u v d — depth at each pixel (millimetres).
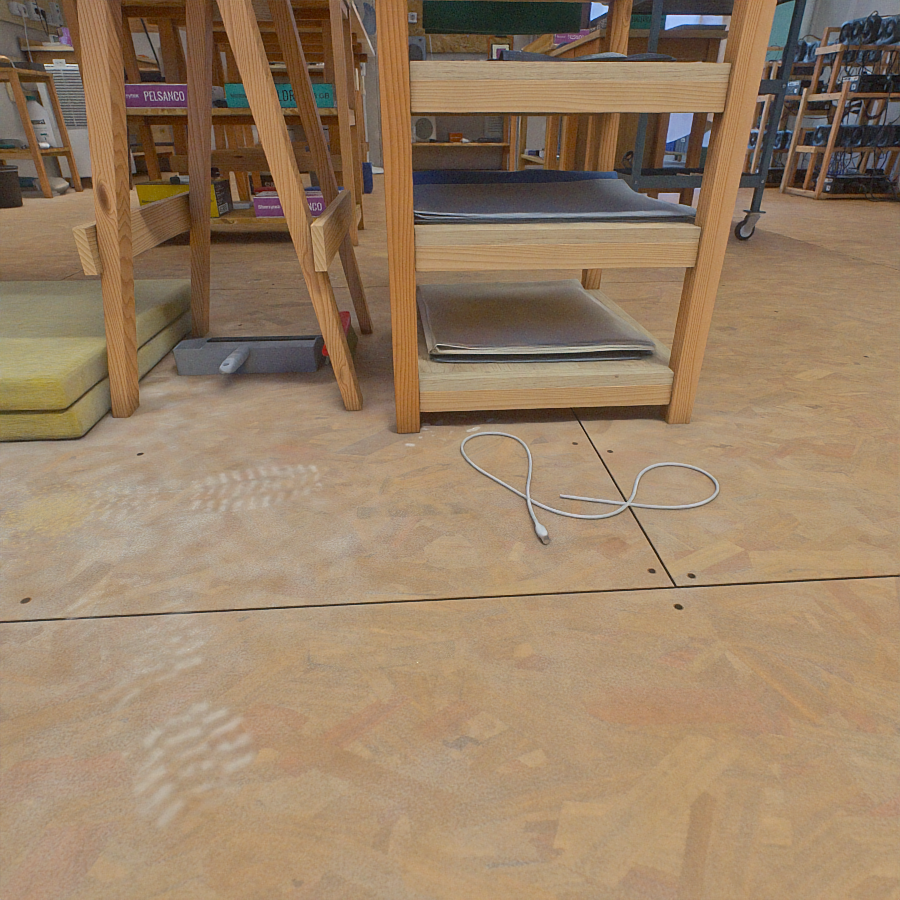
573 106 702
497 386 864
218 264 1925
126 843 380
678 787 412
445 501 723
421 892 356
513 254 777
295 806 401
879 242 2276
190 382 1053
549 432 883
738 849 377
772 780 416
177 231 1093
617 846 378
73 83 3817
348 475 776
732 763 427
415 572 609
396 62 663
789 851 376
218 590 585
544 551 638
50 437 854
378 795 407
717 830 387
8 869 367
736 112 711
